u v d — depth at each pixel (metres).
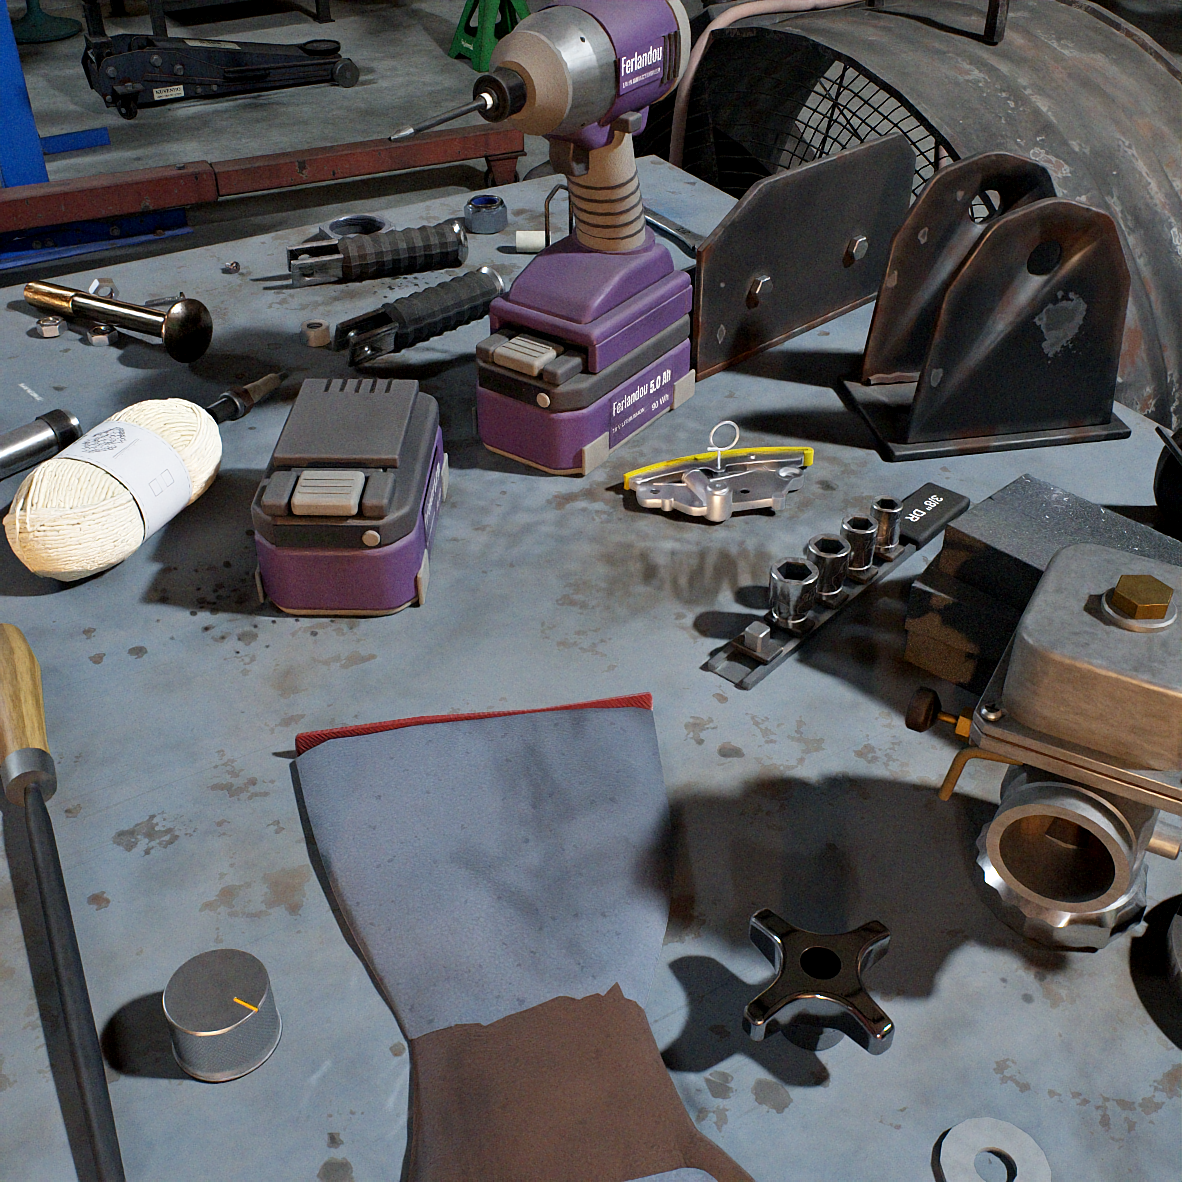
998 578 0.595
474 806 0.551
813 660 0.645
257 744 0.599
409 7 5.198
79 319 0.944
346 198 3.584
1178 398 1.316
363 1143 0.446
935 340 0.756
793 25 1.424
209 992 0.462
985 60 1.340
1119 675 0.427
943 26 1.405
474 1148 0.432
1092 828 0.442
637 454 0.798
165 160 3.821
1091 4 1.466
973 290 0.741
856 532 0.671
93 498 0.673
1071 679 0.436
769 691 0.627
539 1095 0.447
